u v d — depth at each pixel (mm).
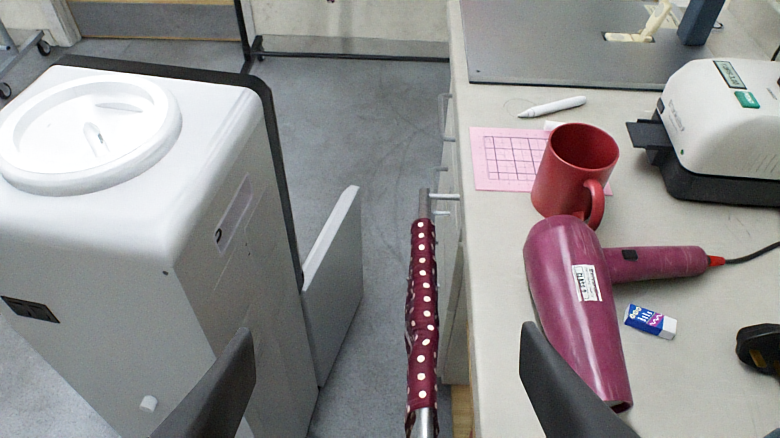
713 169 629
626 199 682
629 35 950
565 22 977
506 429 476
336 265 1261
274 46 2606
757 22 971
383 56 2306
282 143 2140
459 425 1269
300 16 2494
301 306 1104
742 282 593
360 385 1442
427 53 2604
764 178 631
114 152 577
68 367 836
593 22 980
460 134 767
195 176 594
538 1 1034
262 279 835
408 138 2177
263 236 810
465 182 698
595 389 448
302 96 2368
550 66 869
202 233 609
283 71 2506
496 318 556
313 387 1336
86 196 566
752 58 936
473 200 675
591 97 838
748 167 622
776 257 619
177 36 2673
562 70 862
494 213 660
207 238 623
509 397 497
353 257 1403
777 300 577
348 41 2572
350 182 1991
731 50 954
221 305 690
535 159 728
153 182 582
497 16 987
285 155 2090
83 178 556
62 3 2528
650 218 659
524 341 134
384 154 2105
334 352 1448
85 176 556
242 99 695
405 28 2519
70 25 2613
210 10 2564
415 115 2286
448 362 1258
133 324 670
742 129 588
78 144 664
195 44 2666
